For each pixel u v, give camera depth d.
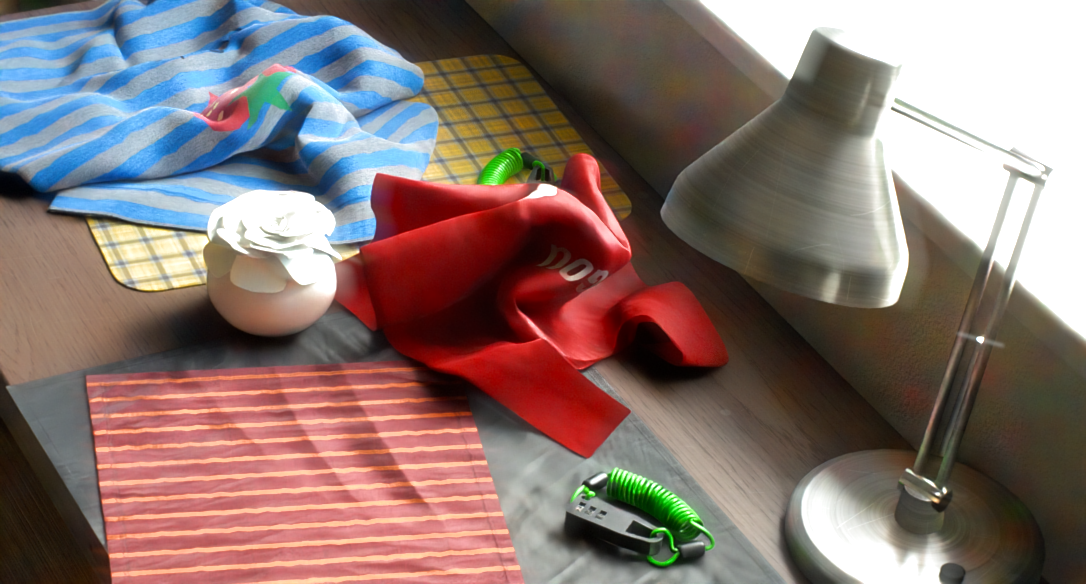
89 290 1.950
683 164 2.167
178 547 1.724
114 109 2.122
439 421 1.857
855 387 2.010
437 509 1.779
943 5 2.072
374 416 1.855
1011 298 1.772
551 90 2.246
